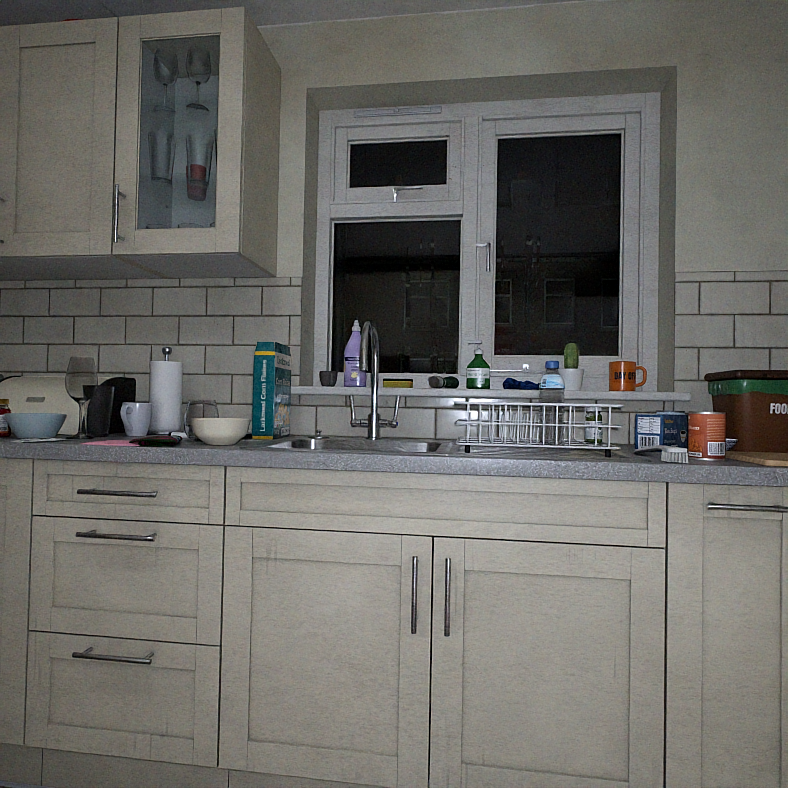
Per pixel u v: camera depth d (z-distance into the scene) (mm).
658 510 1235
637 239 1976
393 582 1321
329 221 2111
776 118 1761
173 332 2023
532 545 1271
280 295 1971
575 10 1854
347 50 1959
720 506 1177
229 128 1671
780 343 1743
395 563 1314
